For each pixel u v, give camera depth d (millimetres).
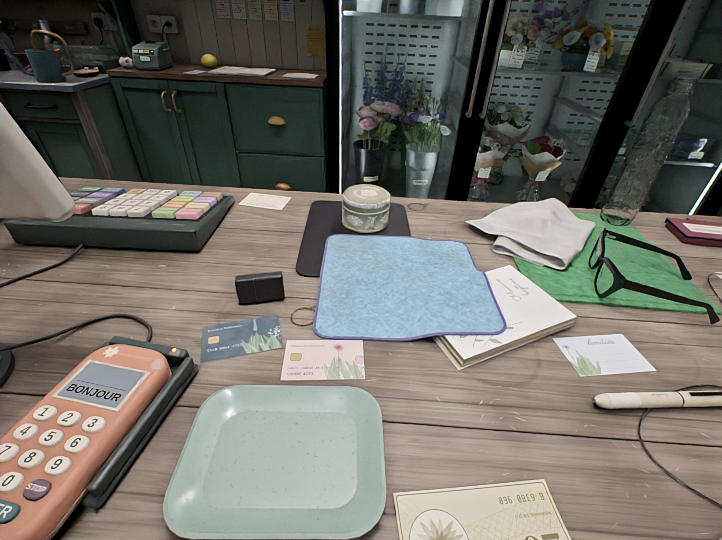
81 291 465
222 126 2107
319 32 2107
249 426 321
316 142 2119
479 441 323
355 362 388
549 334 428
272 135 2110
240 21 2099
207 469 291
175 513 258
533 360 401
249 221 629
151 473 291
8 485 243
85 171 2111
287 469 293
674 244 620
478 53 1476
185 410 336
